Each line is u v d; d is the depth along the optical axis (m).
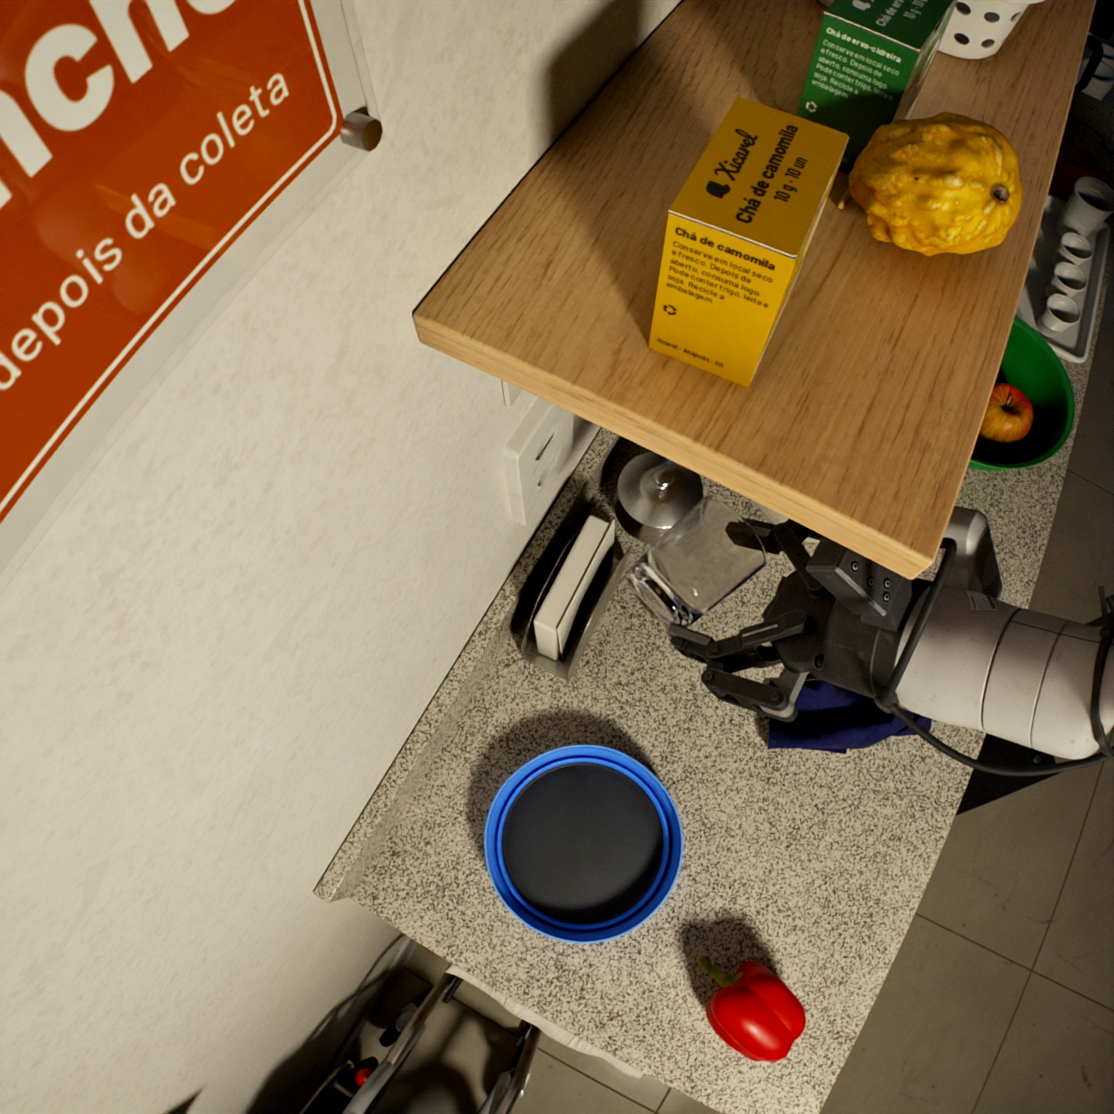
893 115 0.310
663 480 0.726
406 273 0.309
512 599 0.717
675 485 0.743
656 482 0.727
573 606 0.676
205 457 0.250
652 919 0.670
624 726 0.738
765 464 0.294
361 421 0.336
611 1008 0.641
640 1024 0.635
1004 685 0.346
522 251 0.338
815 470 0.292
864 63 0.298
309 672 0.413
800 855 0.685
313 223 0.240
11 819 0.231
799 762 0.718
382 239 0.281
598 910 0.672
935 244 0.299
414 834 0.706
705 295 0.271
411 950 1.459
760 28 0.401
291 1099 1.098
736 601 0.781
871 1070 1.330
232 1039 0.612
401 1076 1.366
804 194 0.245
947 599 0.384
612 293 0.327
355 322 0.293
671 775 0.719
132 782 0.295
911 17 0.287
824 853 0.684
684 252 0.257
